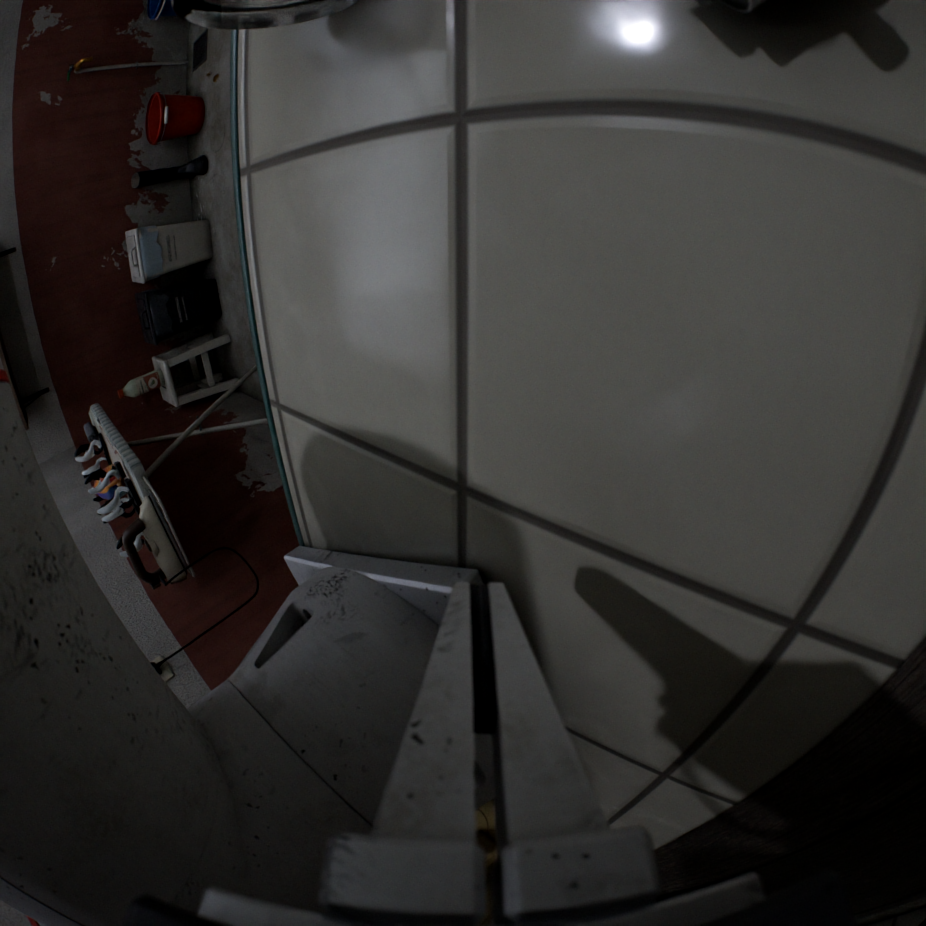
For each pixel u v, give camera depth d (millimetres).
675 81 60
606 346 96
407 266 122
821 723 89
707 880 160
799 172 55
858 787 82
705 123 61
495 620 82
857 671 78
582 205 85
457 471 144
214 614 1030
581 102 73
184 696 804
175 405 2018
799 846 106
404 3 81
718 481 91
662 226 77
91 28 984
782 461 79
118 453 1054
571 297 97
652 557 111
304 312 161
